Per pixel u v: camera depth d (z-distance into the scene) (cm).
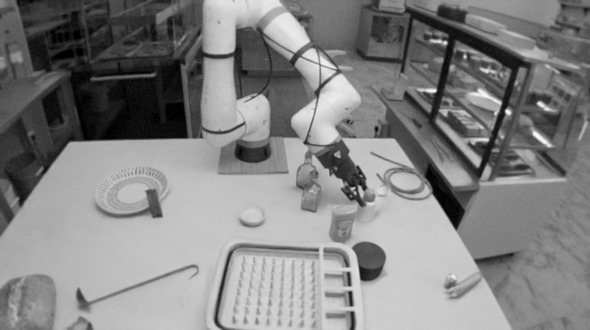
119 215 105.7
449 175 151.7
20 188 175.5
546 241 205.1
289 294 81.2
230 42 97.0
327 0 544.2
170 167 131.1
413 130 189.2
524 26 588.0
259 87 413.3
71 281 80.9
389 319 80.0
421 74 221.4
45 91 165.5
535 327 147.1
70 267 84.9
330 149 100.4
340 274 85.7
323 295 78.2
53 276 81.0
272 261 88.2
